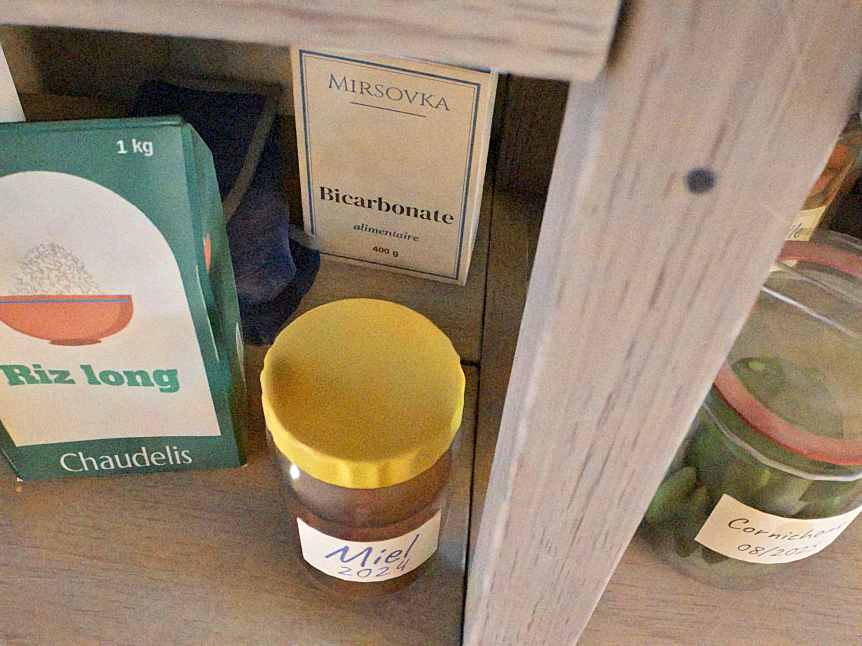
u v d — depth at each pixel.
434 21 0.134
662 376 0.216
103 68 0.512
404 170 0.431
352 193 0.447
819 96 0.147
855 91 0.146
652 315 0.197
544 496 0.267
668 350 0.207
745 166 0.161
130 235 0.314
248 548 0.422
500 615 0.347
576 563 0.306
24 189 0.301
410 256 0.481
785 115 0.150
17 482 0.419
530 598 0.332
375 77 0.387
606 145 0.158
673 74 0.145
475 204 0.446
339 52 0.377
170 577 0.412
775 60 0.141
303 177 0.442
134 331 0.342
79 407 0.384
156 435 0.408
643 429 0.235
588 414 0.230
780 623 0.445
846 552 0.465
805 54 0.140
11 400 0.371
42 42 0.495
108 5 0.131
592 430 0.237
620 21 0.138
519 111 0.481
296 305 0.474
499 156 0.510
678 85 0.146
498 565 0.309
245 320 0.440
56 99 0.514
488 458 0.458
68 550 0.410
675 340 0.204
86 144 0.298
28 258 0.312
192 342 0.353
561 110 0.479
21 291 0.318
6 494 0.416
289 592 0.417
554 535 0.289
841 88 0.145
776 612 0.447
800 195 0.166
